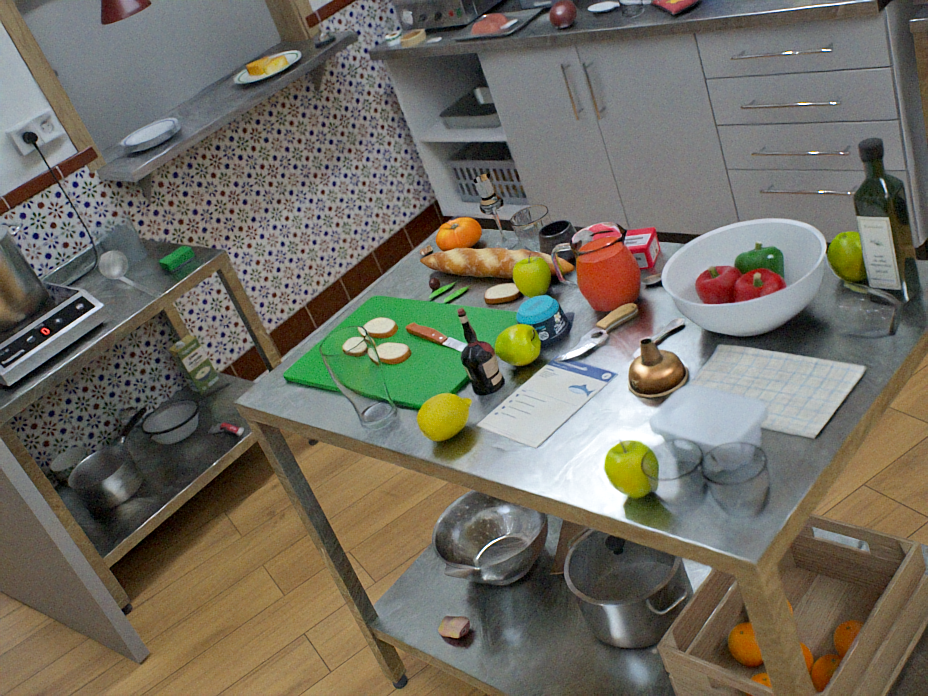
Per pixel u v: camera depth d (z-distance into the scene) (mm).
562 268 2173
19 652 3325
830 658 1957
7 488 2803
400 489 3318
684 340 1868
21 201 3507
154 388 3918
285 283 4257
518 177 4546
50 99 3536
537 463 1727
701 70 3330
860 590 2143
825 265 1910
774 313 1718
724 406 1581
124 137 3876
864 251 1728
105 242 3680
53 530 2841
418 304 2300
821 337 1745
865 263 1742
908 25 2980
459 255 2346
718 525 1480
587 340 1955
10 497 2838
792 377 1678
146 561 3481
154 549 3521
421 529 3124
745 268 1834
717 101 3357
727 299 1815
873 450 2770
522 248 2375
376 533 3181
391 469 3422
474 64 4627
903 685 1960
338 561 2451
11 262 3100
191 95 4037
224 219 4032
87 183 3656
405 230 4657
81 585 2940
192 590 3270
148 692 2969
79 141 3616
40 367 3075
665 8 3321
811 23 3017
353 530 3232
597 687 2172
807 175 3306
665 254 2135
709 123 3424
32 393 2989
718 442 1518
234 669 2920
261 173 4119
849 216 3297
